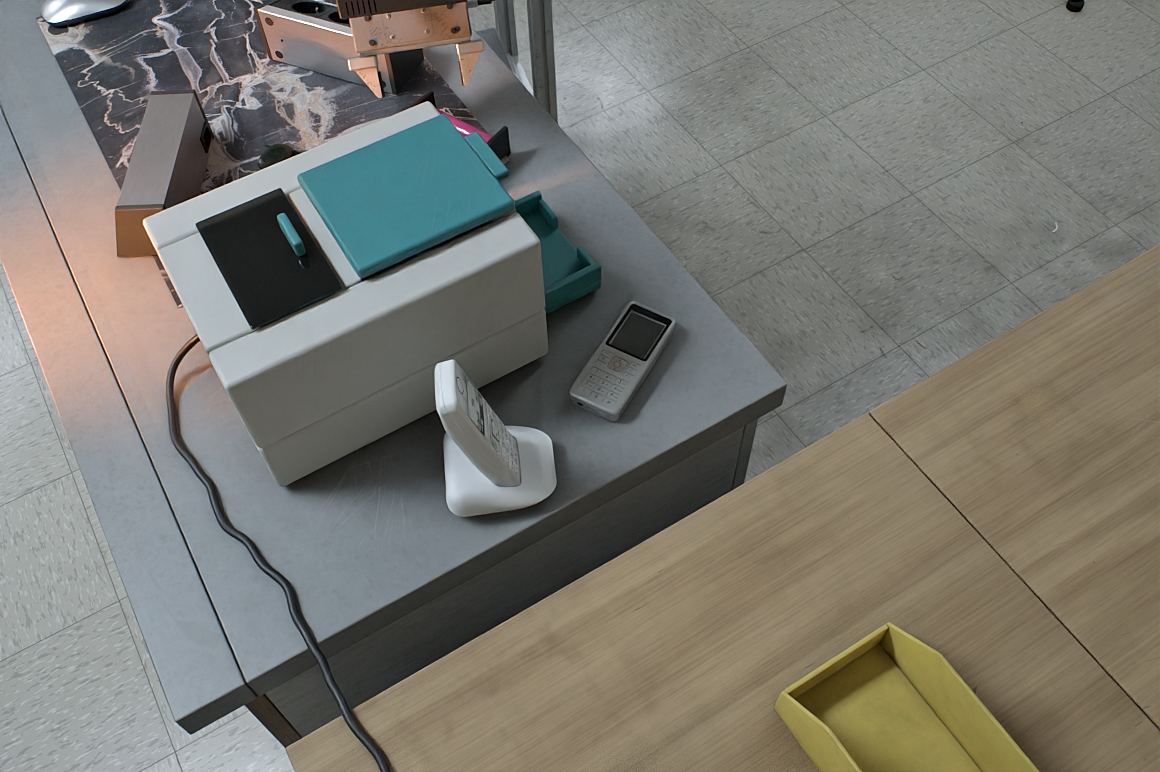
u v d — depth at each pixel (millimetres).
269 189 911
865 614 850
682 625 850
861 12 2698
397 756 799
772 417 2012
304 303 921
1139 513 892
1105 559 870
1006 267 2202
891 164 2385
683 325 1023
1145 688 808
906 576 867
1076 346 993
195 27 1313
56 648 1799
